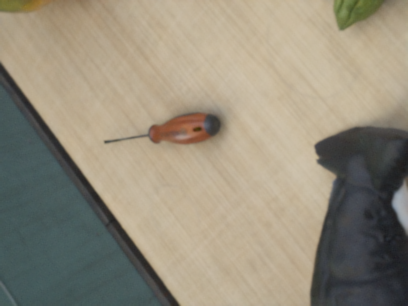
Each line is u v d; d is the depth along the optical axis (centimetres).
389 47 47.4
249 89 56.1
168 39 60.2
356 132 49.3
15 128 159.7
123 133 67.5
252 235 60.6
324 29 50.2
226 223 62.2
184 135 58.7
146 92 63.8
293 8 51.3
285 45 52.7
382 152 43.1
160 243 68.8
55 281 141.3
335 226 48.4
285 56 53.0
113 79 66.2
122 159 68.8
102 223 155.9
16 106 163.7
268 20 53.1
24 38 73.2
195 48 58.5
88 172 72.9
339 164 49.5
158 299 151.3
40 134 161.4
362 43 48.6
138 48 62.8
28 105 163.1
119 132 67.9
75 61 69.0
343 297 47.2
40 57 72.4
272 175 57.2
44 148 160.4
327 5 49.5
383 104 49.0
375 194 47.0
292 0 51.2
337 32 49.6
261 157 57.4
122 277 149.9
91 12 65.4
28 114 162.1
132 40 63.0
